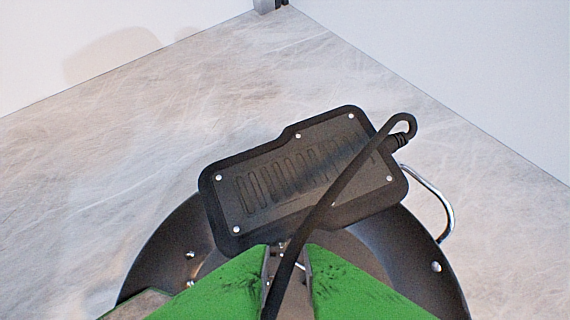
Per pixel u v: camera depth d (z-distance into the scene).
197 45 0.639
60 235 0.405
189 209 0.361
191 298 0.087
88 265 0.381
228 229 0.174
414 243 0.341
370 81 0.562
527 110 0.416
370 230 0.377
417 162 0.457
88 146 0.491
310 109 0.525
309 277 0.104
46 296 0.361
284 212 0.178
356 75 0.573
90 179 0.454
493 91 0.440
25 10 0.459
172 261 0.352
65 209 0.427
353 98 0.538
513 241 0.385
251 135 0.495
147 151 0.482
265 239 0.175
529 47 0.374
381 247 0.369
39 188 0.448
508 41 0.389
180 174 0.456
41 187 0.449
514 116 0.435
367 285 0.095
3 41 0.467
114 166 0.467
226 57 0.614
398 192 0.187
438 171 0.447
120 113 0.531
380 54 0.576
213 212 0.182
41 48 0.503
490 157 0.459
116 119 0.523
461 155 0.462
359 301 0.085
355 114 0.208
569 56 0.347
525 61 0.386
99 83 0.578
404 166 0.325
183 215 0.358
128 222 0.413
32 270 0.379
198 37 0.656
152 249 0.334
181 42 0.647
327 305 0.083
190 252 0.363
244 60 0.607
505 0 0.368
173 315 0.078
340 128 0.203
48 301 0.358
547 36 0.353
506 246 0.382
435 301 0.315
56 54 0.522
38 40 0.494
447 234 0.312
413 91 0.544
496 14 0.384
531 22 0.359
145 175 0.456
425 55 0.499
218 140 0.491
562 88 0.369
